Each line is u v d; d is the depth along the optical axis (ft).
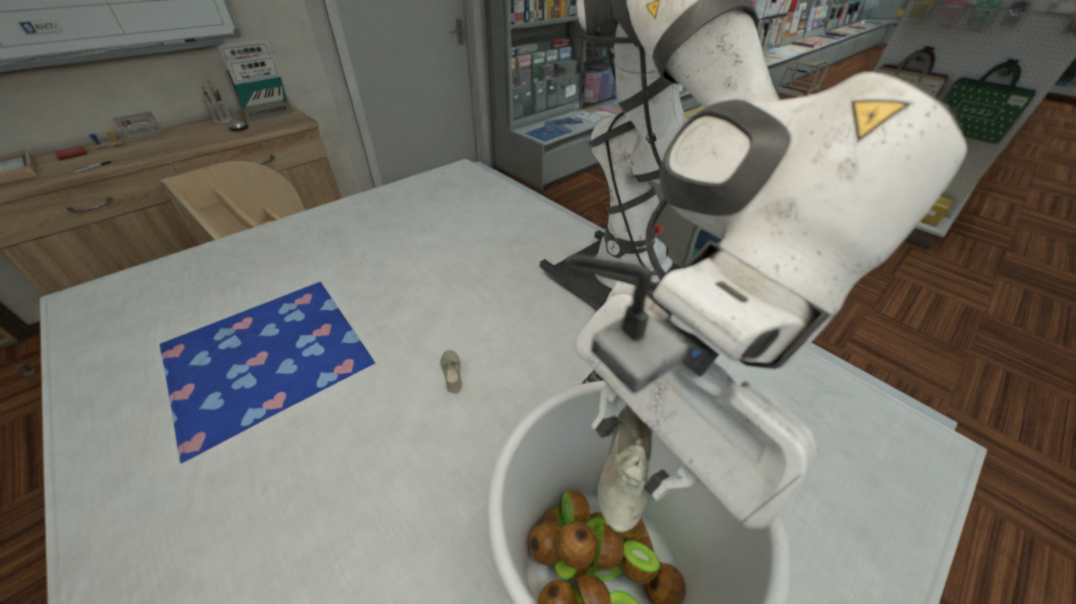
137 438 2.481
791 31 18.760
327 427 2.556
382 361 2.947
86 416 2.585
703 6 1.254
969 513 4.922
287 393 2.732
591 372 2.667
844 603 1.922
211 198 5.854
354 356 2.973
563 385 2.816
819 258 0.810
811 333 0.845
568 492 2.014
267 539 2.087
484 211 4.505
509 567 1.222
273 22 6.910
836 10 20.939
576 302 3.438
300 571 1.986
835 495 2.291
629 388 0.687
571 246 4.037
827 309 0.843
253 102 6.775
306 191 7.374
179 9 6.074
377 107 9.016
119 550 2.038
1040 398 6.163
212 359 2.933
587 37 1.879
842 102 0.804
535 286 3.583
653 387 1.081
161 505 2.199
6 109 5.479
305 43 7.356
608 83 11.629
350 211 4.465
